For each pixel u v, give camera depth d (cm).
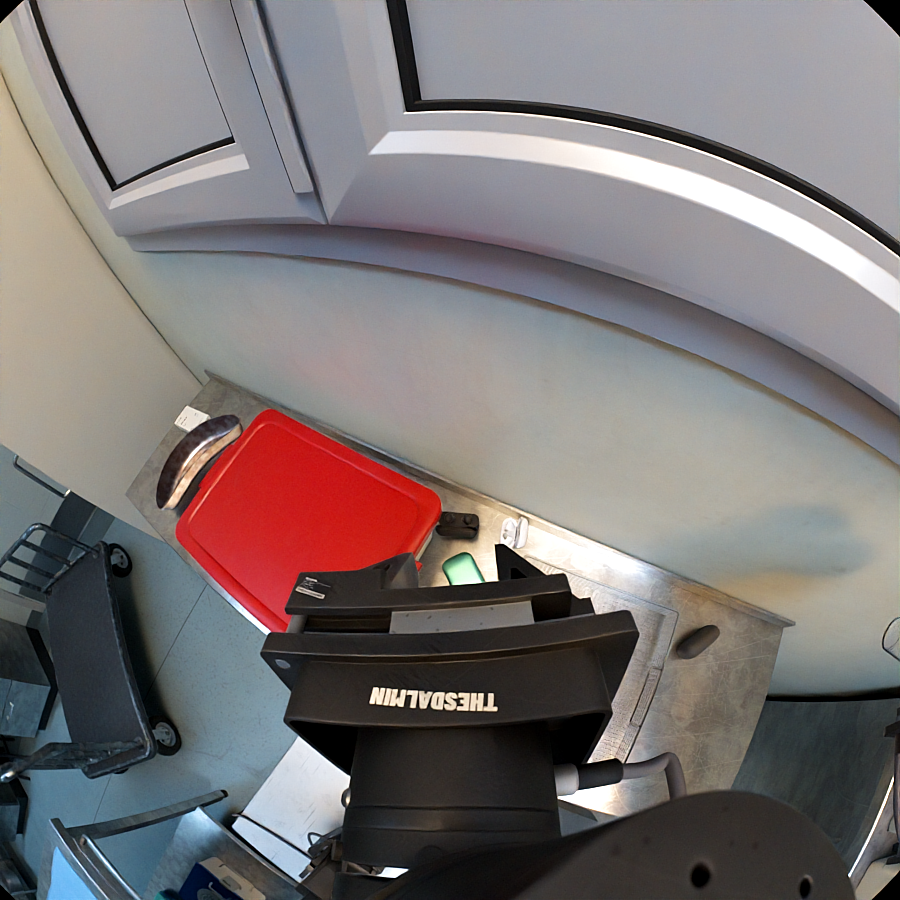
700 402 22.7
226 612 145.1
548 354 27.3
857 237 7.3
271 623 41.2
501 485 51.2
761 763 68.0
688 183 10.6
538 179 13.6
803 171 7.6
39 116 18.8
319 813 44.1
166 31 10.1
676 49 6.8
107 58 11.4
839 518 21.2
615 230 13.9
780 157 7.9
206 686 127.8
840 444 17.0
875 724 34.2
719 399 21.5
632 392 25.8
